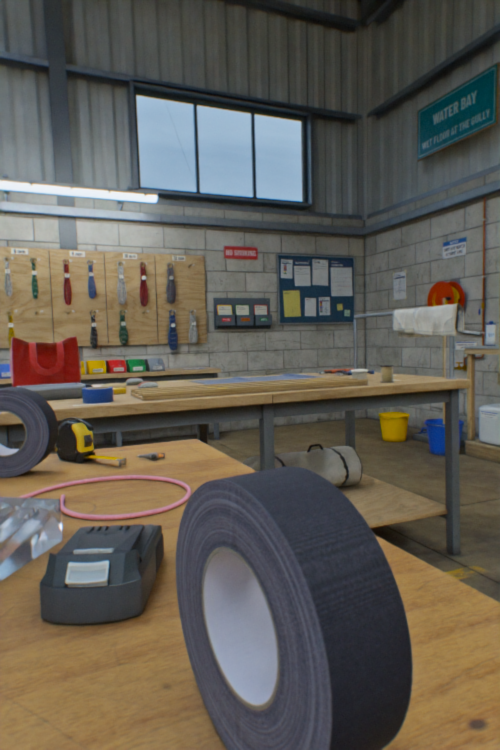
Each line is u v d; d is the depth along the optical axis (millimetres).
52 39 5018
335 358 6392
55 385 2115
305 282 6164
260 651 288
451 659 345
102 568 401
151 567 446
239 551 253
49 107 5224
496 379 4785
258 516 237
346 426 3203
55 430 871
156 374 5094
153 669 342
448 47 5425
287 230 6009
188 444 1065
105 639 377
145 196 4868
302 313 6171
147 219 5353
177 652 359
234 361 5878
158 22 5589
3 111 5047
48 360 2303
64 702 315
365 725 214
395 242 5949
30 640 380
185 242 5596
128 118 5479
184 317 5606
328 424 6167
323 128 6382
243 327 5896
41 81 5188
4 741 287
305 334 6214
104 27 5364
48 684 332
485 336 4873
